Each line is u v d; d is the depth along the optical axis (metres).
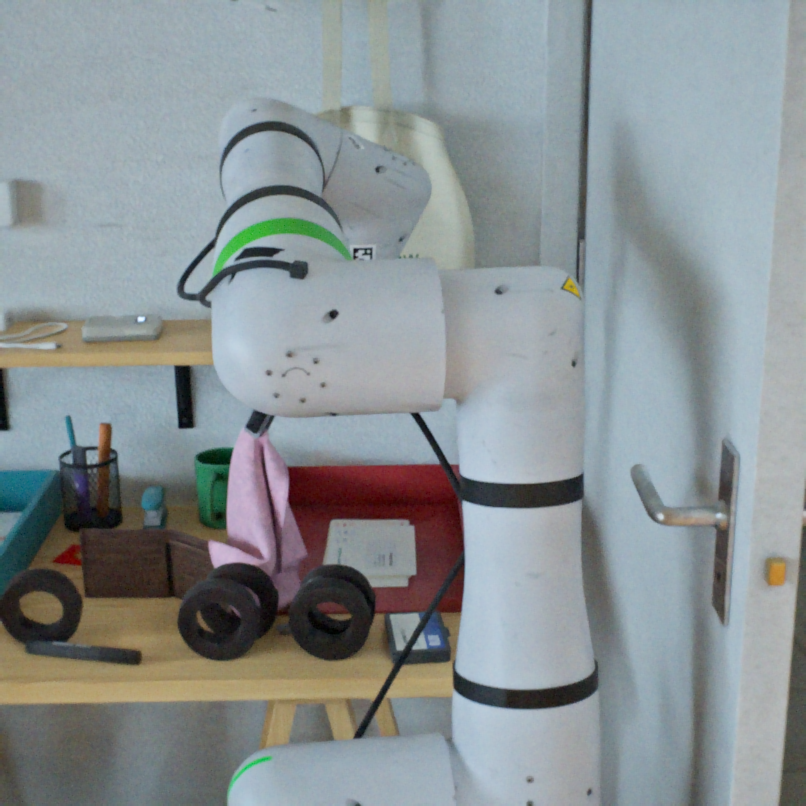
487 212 1.867
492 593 1.090
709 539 1.176
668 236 1.328
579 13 1.780
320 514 1.908
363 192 1.428
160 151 1.836
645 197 1.441
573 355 1.067
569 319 1.060
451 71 1.810
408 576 1.700
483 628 1.097
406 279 1.042
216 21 1.787
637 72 1.477
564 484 1.076
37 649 1.514
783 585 1.047
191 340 1.790
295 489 1.931
